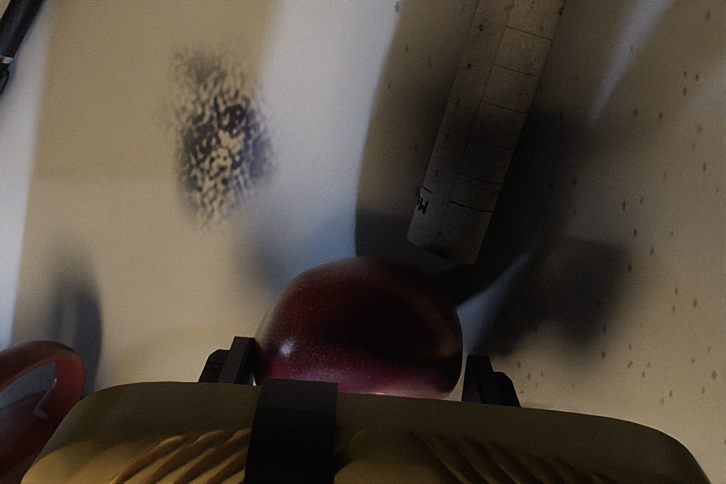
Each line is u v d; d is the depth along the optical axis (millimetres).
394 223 298
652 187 268
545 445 103
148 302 339
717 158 260
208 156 317
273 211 313
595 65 266
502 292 290
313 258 311
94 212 339
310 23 294
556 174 277
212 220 322
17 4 318
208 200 321
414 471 98
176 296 334
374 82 291
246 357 258
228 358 257
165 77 317
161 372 343
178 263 331
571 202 277
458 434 103
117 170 332
